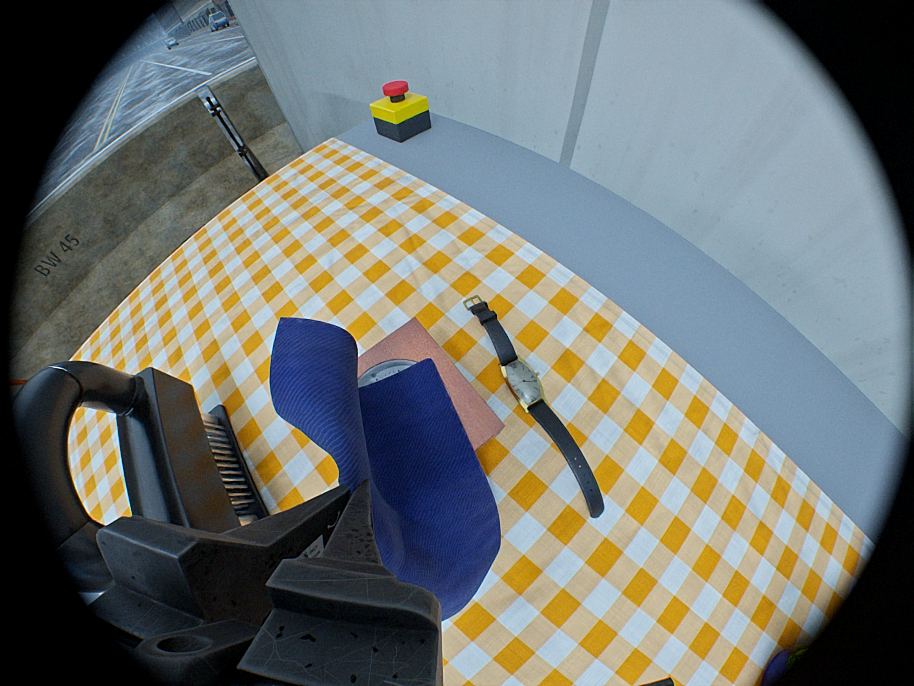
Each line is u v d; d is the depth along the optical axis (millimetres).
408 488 156
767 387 210
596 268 271
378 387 187
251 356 249
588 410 216
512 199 316
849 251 177
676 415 208
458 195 323
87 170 982
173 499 117
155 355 258
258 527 62
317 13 437
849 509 153
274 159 1799
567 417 214
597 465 198
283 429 220
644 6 174
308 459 209
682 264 271
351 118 712
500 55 317
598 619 152
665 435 202
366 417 177
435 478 159
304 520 71
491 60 333
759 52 140
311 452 211
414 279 273
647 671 131
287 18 506
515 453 206
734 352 227
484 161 352
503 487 197
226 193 1691
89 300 1294
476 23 296
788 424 193
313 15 448
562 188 323
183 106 1190
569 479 196
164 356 256
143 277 1500
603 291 260
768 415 199
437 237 294
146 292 303
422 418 176
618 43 218
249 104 1471
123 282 1419
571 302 255
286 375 109
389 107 344
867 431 178
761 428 196
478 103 417
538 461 203
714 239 303
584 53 251
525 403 213
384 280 275
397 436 173
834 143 141
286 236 314
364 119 675
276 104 1602
